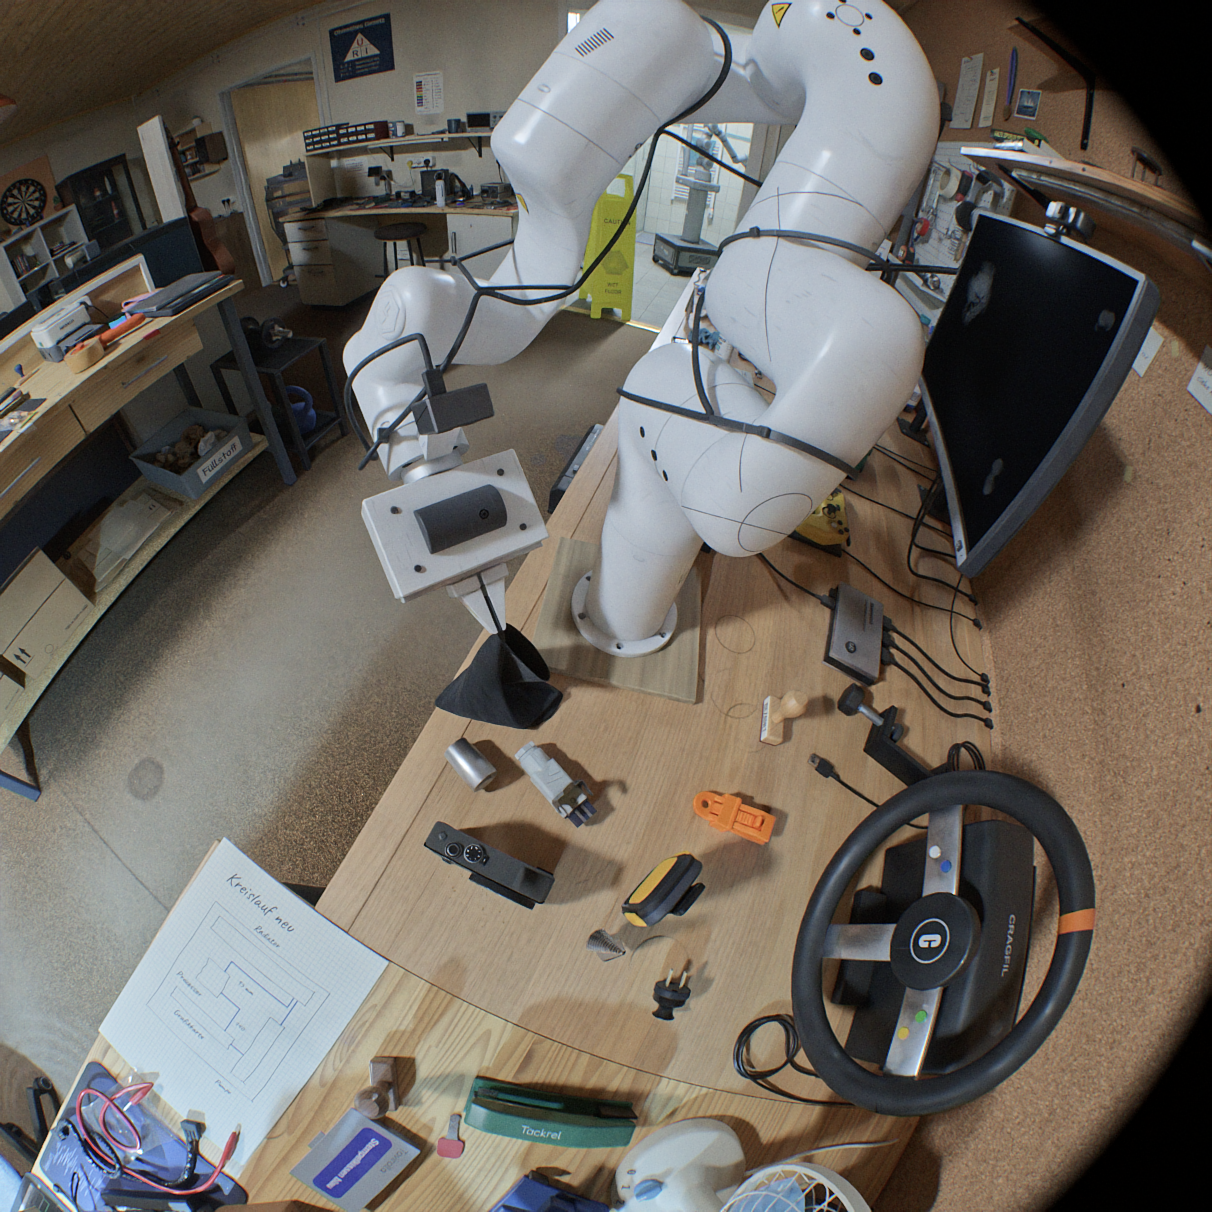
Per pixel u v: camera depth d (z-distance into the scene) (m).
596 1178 0.221
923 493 0.681
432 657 1.369
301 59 1.673
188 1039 0.292
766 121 0.193
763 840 0.379
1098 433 0.255
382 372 0.344
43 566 1.054
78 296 1.037
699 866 0.313
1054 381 0.169
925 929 0.209
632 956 0.349
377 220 2.644
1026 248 0.178
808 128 0.138
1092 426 0.133
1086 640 0.275
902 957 0.213
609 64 0.144
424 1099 0.279
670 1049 0.294
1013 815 0.182
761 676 0.499
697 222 3.045
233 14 1.109
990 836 0.233
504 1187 0.221
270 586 1.536
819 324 0.172
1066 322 0.140
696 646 0.512
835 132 0.126
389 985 0.342
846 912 0.341
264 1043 0.301
